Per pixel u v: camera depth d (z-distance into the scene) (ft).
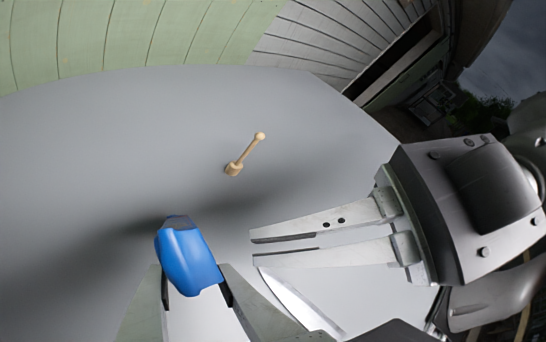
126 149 0.868
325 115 1.971
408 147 0.306
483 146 0.211
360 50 4.072
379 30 3.363
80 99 0.894
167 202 0.808
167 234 0.228
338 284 0.853
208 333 0.495
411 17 3.122
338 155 1.579
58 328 0.217
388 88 8.132
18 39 0.395
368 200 0.332
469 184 0.219
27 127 0.620
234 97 1.524
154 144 0.959
